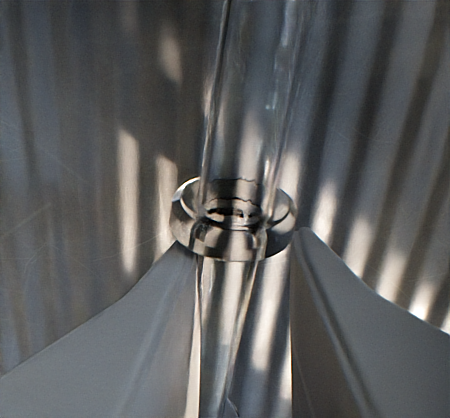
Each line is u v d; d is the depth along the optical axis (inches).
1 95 3.97
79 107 3.93
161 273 3.51
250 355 4.98
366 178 3.91
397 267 4.27
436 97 3.54
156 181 4.16
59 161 4.19
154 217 4.34
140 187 4.21
